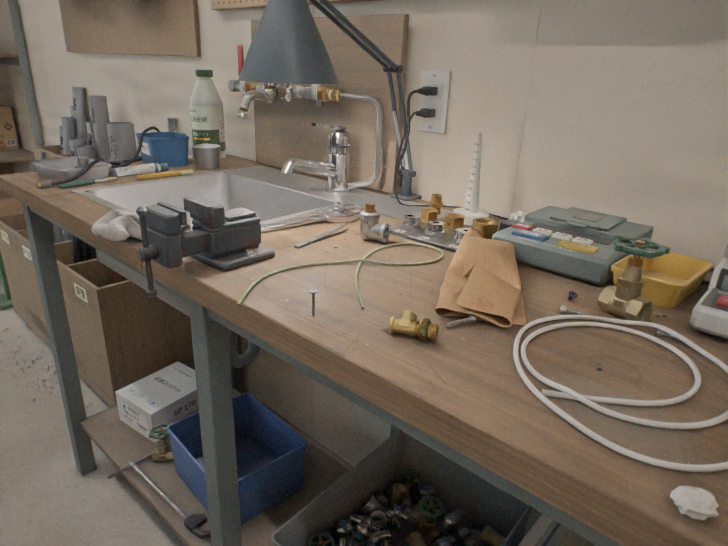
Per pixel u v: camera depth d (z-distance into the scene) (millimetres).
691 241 809
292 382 1663
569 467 374
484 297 586
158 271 737
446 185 1086
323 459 1326
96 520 1341
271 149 1390
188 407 1426
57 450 1572
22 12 2418
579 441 401
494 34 938
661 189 819
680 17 748
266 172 1323
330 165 1106
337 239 842
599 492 355
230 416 836
